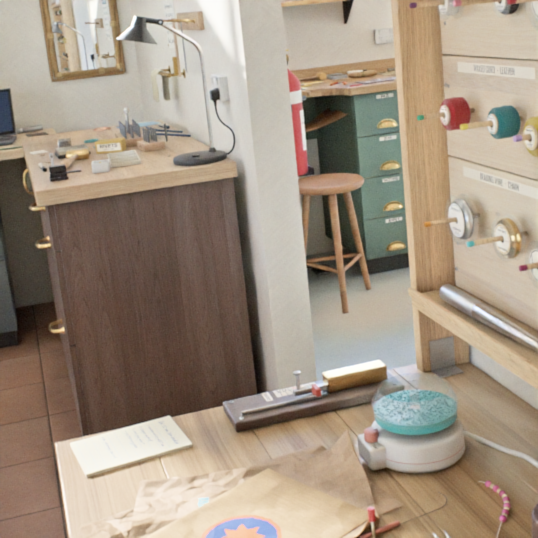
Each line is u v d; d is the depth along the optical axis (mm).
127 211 2644
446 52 1342
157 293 2714
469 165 1328
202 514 1101
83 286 2646
